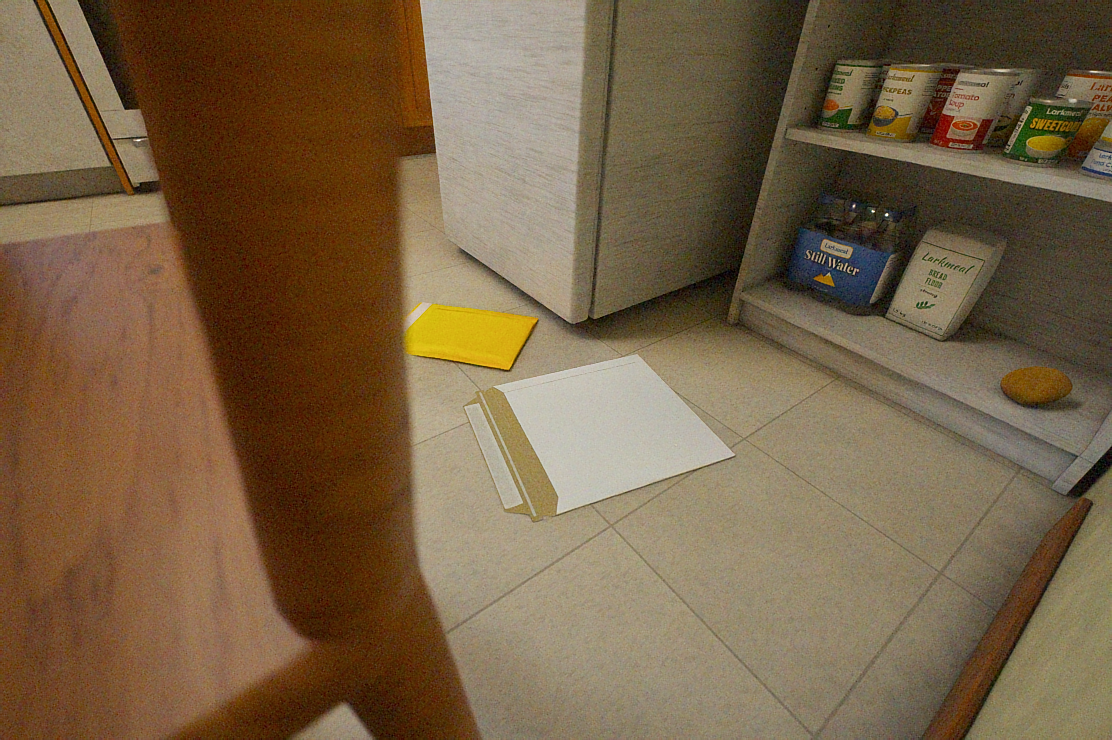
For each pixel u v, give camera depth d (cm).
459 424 84.5
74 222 157.8
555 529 67.5
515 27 87.9
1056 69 80.5
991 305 97.4
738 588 61.2
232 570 12.8
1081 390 83.0
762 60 100.8
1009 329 96.3
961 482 76.8
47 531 13.6
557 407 88.6
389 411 9.3
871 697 51.6
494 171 109.7
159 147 6.4
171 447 16.3
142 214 165.7
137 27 5.6
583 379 95.8
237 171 6.2
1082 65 78.1
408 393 9.9
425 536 66.0
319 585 10.5
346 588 10.7
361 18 6.1
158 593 12.2
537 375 96.8
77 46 154.0
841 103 86.6
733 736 48.4
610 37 78.9
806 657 54.7
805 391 95.0
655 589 60.8
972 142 75.0
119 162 176.1
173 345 21.2
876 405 92.1
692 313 119.6
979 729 40.2
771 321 109.0
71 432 16.7
